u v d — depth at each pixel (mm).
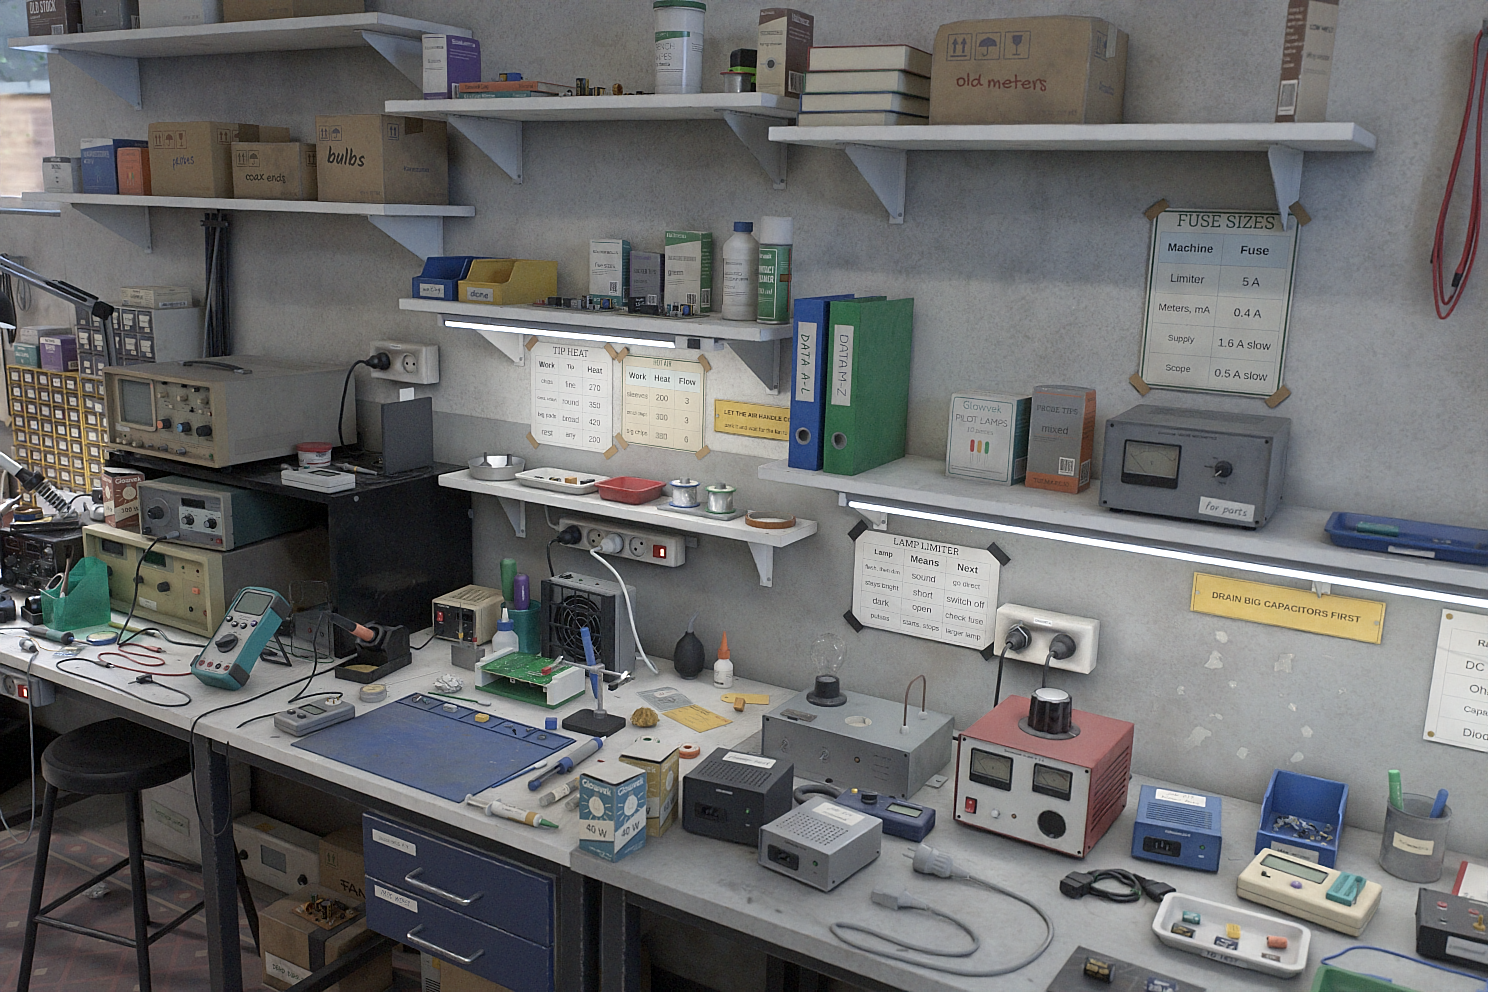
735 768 1798
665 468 2400
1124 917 1605
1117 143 1701
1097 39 1680
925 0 1989
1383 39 1680
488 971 1882
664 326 2080
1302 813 1877
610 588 2339
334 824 3092
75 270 3248
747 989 2514
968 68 1742
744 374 2275
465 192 2537
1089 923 1589
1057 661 2011
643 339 2119
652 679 2363
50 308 3333
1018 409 1889
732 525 2201
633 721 2151
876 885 1629
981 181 1992
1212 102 1801
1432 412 1725
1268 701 1902
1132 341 1915
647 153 2301
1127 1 1836
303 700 2215
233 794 3161
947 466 1963
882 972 1498
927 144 1866
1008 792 1779
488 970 1882
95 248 3189
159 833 3262
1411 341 1724
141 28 2631
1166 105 1833
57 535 2702
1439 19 1644
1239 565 1656
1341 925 1576
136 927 2487
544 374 2510
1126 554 1975
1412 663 1792
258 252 2881
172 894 3040
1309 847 1737
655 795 1761
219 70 2845
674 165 2276
